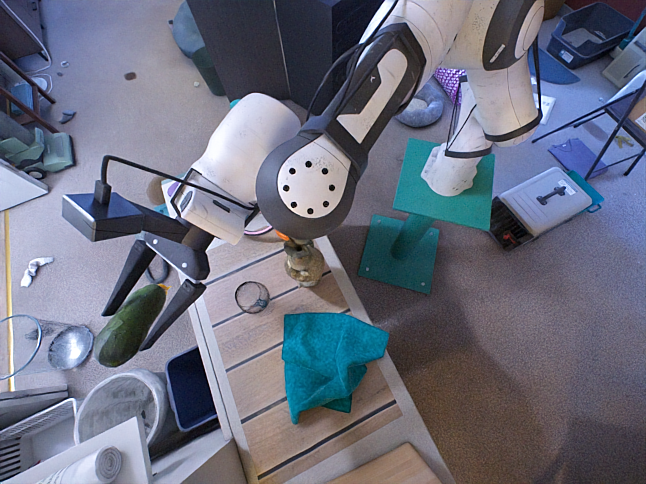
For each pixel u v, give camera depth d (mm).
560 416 1361
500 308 1563
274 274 718
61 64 2446
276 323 671
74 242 1795
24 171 1920
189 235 328
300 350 628
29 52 2354
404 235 1389
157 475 607
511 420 1361
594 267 1636
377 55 271
